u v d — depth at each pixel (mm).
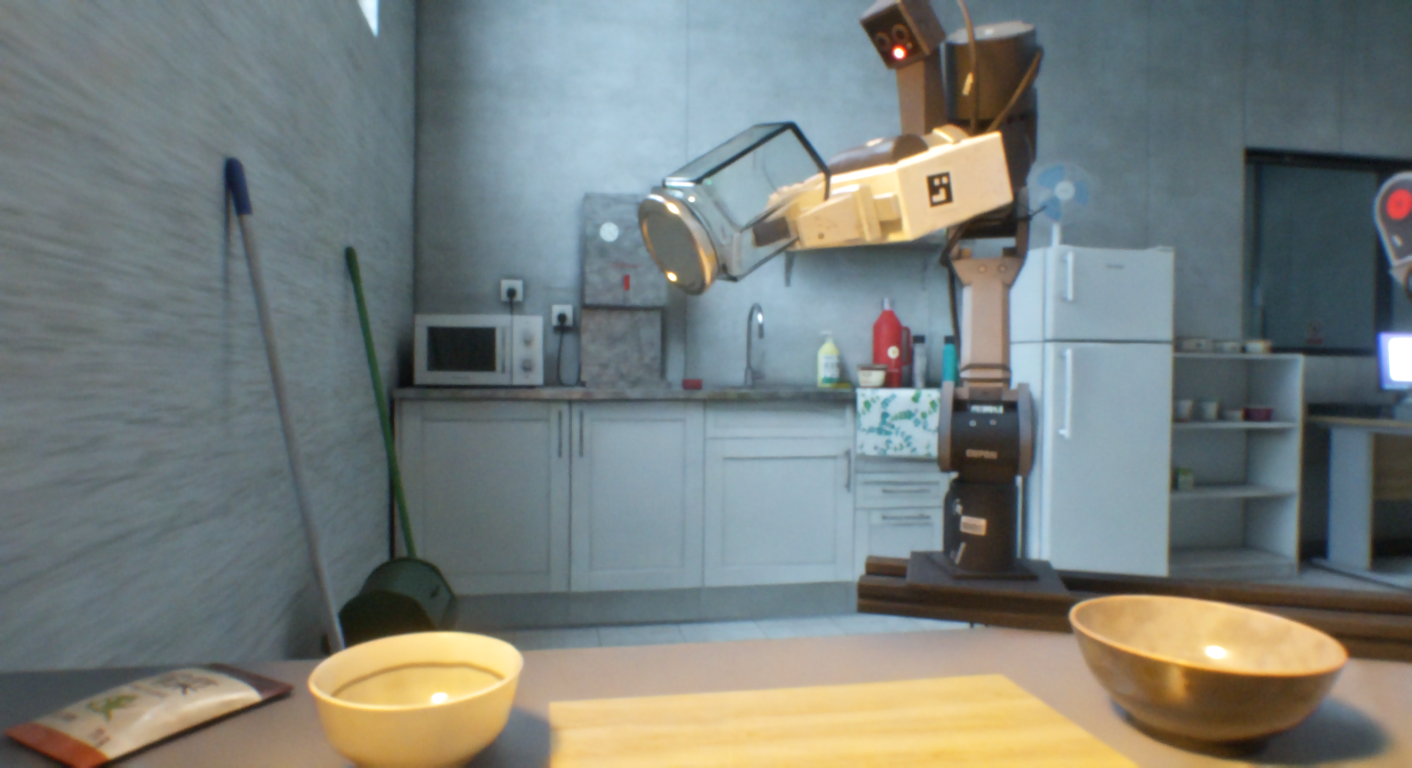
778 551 3055
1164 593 753
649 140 3500
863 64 3655
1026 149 560
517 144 3407
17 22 802
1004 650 658
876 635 695
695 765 462
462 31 3361
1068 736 500
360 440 2367
